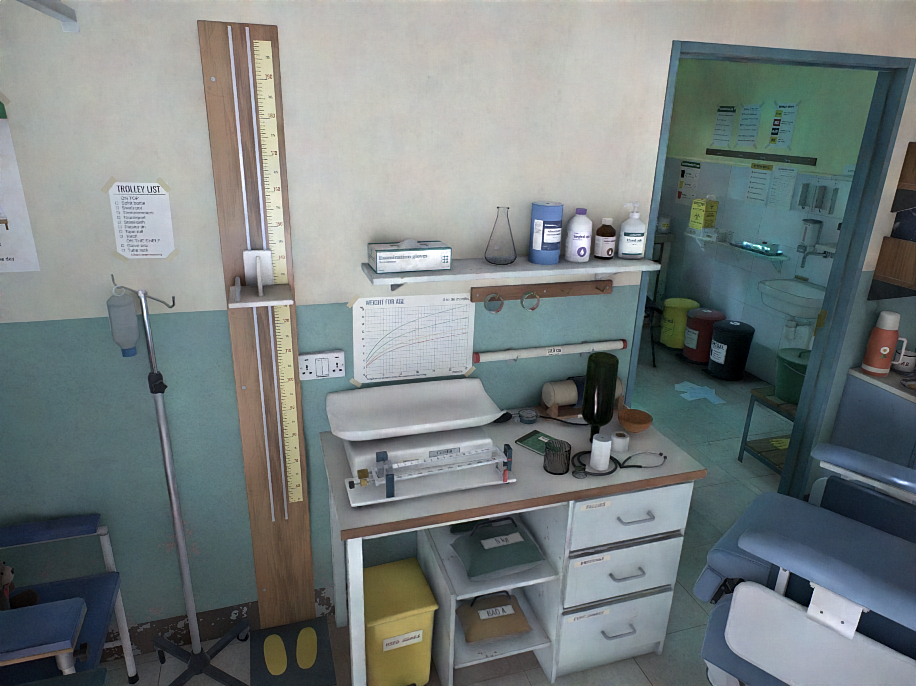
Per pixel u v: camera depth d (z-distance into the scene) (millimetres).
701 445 3729
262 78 1684
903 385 2603
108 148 1649
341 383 2082
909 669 1541
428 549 2139
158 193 1720
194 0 1597
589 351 2289
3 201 1615
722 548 2006
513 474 1897
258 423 2015
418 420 1973
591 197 2132
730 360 4610
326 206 1872
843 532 2046
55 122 1594
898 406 2601
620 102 2047
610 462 1980
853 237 2622
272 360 1958
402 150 1884
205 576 2171
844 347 2761
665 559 2070
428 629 2017
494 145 1966
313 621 2354
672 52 2039
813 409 2886
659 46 2023
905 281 2531
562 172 2068
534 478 1879
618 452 2040
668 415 4095
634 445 2087
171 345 1871
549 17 1884
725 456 3614
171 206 1743
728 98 4827
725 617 1919
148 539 2059
